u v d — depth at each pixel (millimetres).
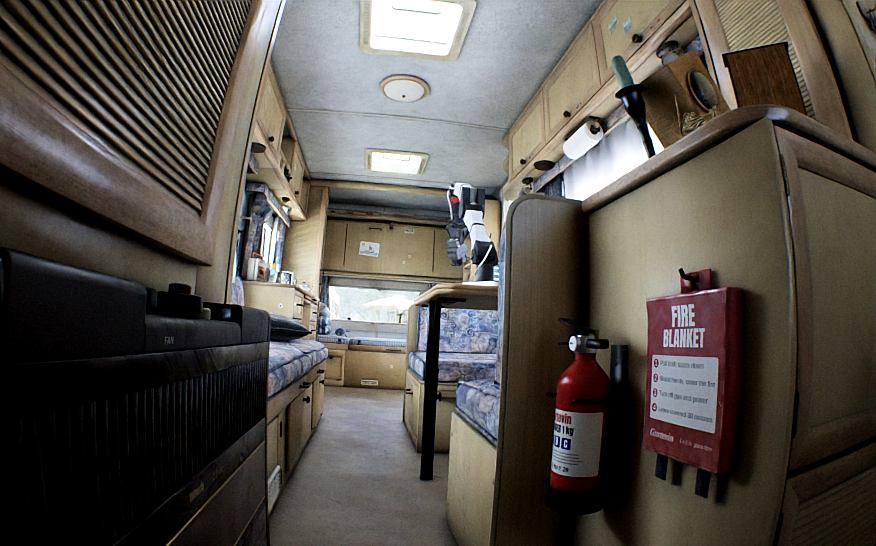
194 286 531
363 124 2905
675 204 516
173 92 387
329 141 3195
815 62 570
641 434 541
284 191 3085
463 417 1104
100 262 306
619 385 609
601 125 1822
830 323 339
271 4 701
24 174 185
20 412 125
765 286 356
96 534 172
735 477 353
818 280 342
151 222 366
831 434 312
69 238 259
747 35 758
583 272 784
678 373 445
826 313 339
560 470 571
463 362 1958
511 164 2791
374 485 1376
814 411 320
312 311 3616
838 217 364
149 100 339
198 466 346
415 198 4556
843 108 530
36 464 132
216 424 402
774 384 328
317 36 1926
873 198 388
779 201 340
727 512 350
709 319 405
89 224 285
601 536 586
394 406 3034
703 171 459
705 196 456
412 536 997
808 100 611
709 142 439
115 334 216
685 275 456
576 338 611
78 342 177
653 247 563
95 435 185
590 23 1663
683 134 551
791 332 318
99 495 179
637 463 537
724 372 371
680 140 489
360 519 1082
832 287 346
